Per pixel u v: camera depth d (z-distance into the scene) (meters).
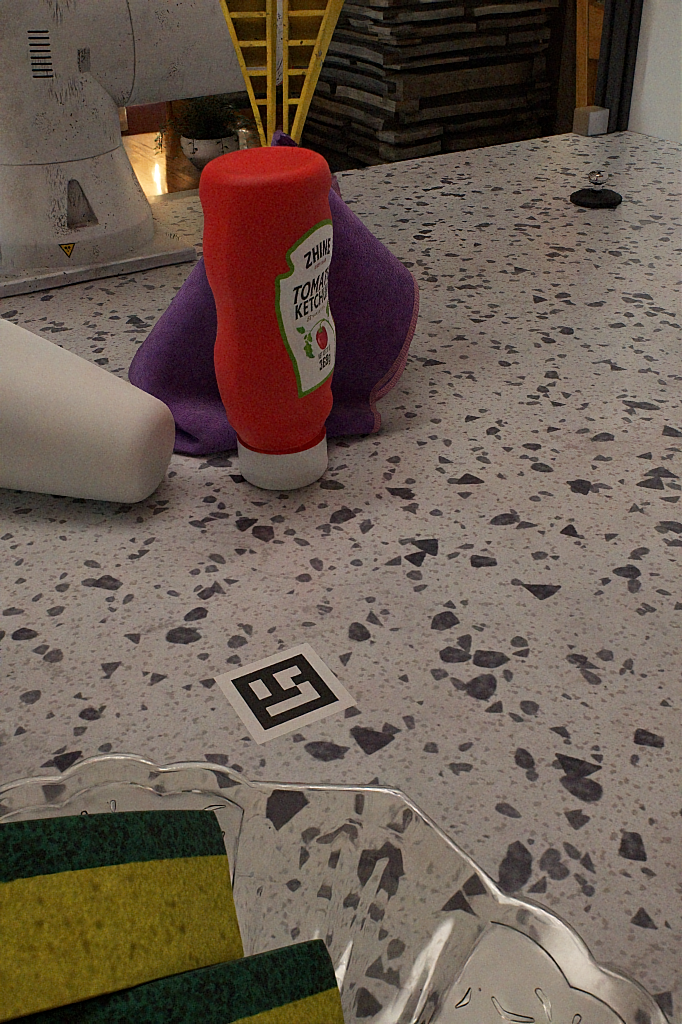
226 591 0.424
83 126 0.728
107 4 0.702
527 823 0.317
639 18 1.081
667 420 0.545
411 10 2.394
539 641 0.391
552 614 0.405
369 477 0.501
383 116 2.520
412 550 0.446
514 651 0.387
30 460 0.457
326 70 2.658
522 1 2.522
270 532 0.461
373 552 0.445
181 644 0.395
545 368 0.605
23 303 0.721
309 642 0.394
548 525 0.460
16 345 0.465
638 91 1.116
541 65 2.624
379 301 0.509
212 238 0.415
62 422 0.450
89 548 0.454
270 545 0.452
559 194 0.928
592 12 1.826
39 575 0.437
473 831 0.315
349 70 2.585
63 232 0.742
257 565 0.439
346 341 0.523
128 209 0.771
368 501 0.482
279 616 0.409
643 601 0.411
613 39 1.087
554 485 0.490
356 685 0.373
